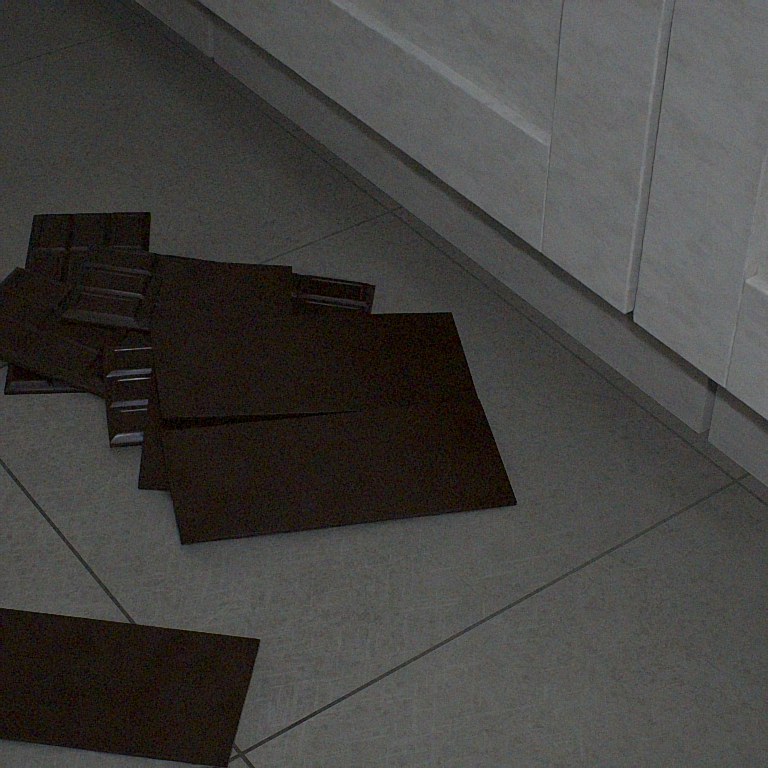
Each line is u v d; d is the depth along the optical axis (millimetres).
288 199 1094
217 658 790
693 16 705
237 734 765
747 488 893
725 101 709
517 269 1010
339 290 1008
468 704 780
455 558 851
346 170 1121
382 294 1018
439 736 766
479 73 859
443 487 879
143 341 962
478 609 825
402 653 803
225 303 967
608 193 796
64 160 1126
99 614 819
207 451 880
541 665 798
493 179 870
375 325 961
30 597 827
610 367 968
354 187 1106
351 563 847
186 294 970
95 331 965
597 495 887
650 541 862
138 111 1175
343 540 860
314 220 1077
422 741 763
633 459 909
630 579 842
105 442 914
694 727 771
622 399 947
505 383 956
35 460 902
